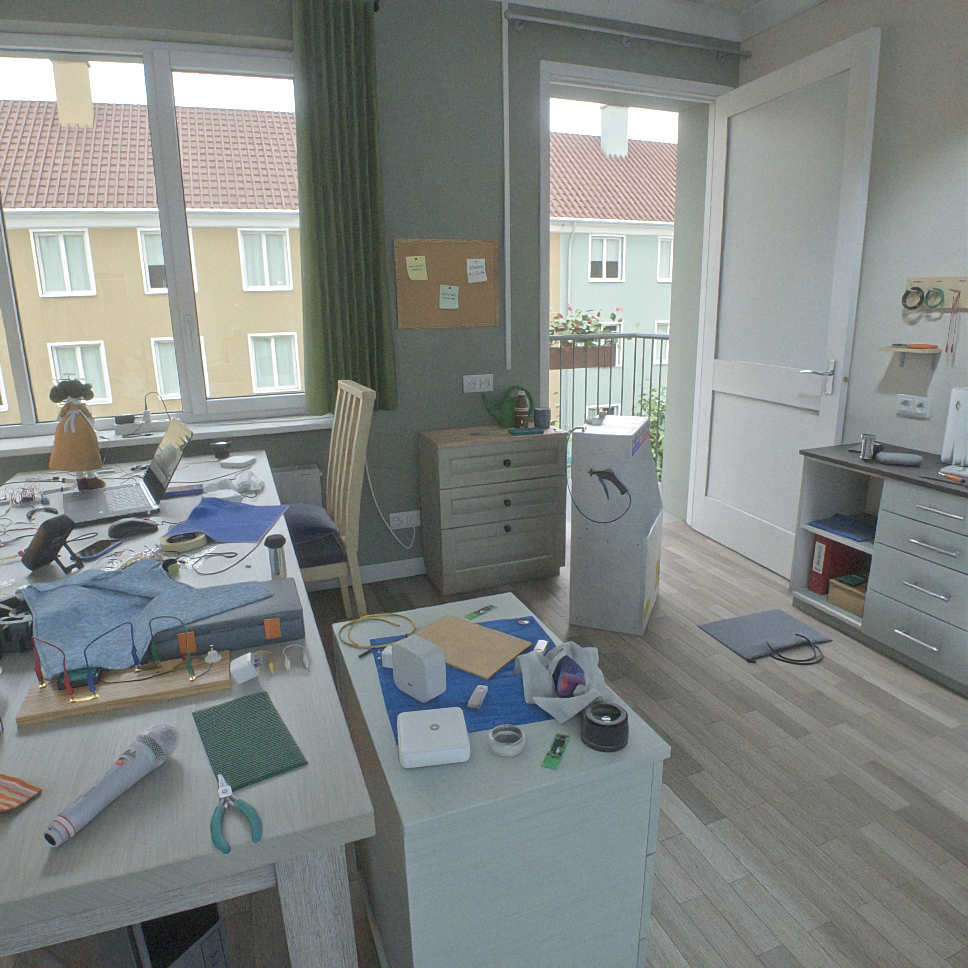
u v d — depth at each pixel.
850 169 2.581
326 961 0.832
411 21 2.721
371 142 2.686
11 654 1.114
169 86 2.553
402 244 2.928
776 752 1.954
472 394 3.230
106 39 2.453
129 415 2.682
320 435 3.011
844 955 1.310
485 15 2.820
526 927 0.926
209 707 0.957
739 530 3.501
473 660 1.169
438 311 3.061
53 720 0.928
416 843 0.818
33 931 0.693
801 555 2.844
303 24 2.489
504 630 1.287
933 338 2.557
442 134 2.882
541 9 2.898
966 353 2.440
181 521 1.833
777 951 1.329
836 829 1.648
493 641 1.234
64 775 0.814
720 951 1.336
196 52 2.557
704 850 1.603
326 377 2.933
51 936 0.702
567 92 3.335
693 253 3.745
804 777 1.842
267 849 0.721
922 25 2.413
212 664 1.052
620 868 0.966
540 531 3.166
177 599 1.182
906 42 2.483
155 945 1.016
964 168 2.352
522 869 0.894
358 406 2.390
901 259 2.642
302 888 0.791
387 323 2.890
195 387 2.864
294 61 2.520
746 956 1.322
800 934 1.364
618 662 2.487
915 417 2.670
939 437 2.582
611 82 3.098
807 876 1.511
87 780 0.806
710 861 1.569
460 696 1.070
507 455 3.006
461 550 3.034
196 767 0.833
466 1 2.778
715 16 3.137
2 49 2.361
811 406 2.927
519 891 0.903
